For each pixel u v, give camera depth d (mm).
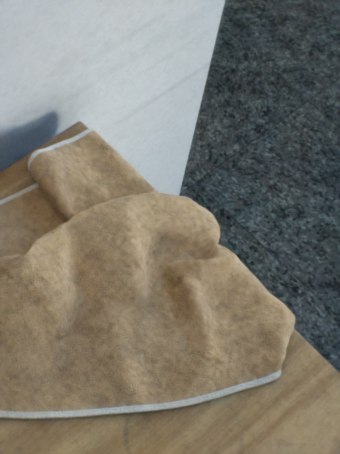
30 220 846
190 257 849
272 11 2198
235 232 1893
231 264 847
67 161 870
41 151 858
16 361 769
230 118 2032
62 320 789
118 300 809
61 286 789
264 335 812
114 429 767
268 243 1889
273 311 826
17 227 839
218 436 774
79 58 882
